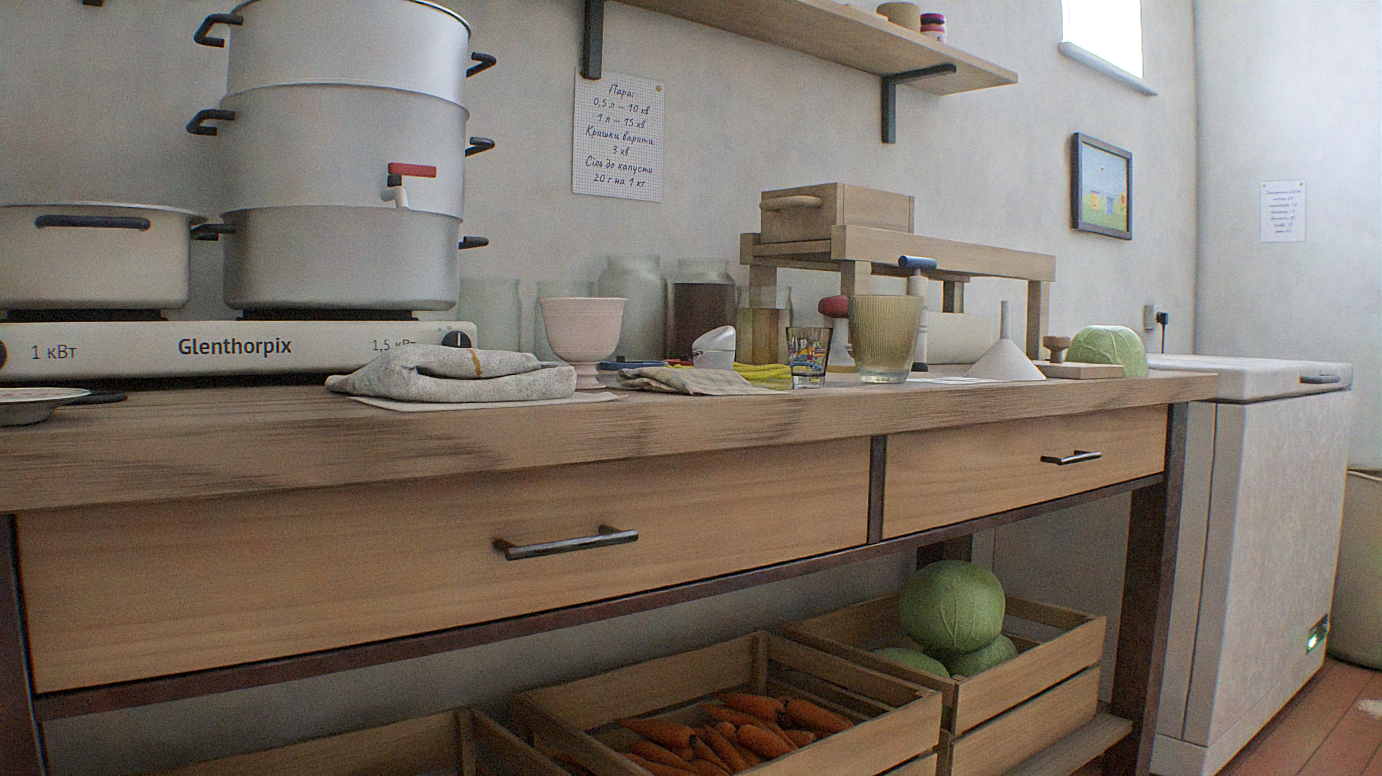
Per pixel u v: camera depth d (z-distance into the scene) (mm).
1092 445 1325
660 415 740
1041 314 1721
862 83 1800
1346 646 2309
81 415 550
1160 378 1361
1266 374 1652
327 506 619
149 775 900
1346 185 2577
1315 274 2676
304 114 837
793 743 1232
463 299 1293
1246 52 2786
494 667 1364
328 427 568
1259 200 2801
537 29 1329
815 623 1581
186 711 1069
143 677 540
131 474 490
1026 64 2194
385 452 594
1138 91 2610
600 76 1385
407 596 662
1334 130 2590
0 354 643
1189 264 2938
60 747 966
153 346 742
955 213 2027
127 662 533
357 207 862
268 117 840
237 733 1114
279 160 841
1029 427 1200
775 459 896
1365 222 2541
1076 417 1285
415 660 1279
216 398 696
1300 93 2662
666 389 822
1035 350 1729
